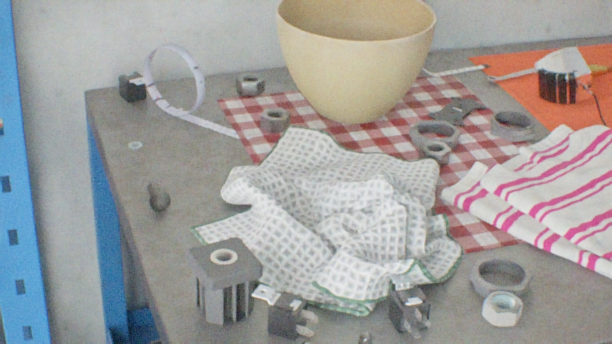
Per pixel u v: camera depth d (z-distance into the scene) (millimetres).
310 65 1045
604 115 1159
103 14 1163
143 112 1123
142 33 1192
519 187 974
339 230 867
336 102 1070
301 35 1031
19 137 747
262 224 864
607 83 1244
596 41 1376
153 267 858
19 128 743
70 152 1236
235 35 1235
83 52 1177
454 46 1352
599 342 786
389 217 845
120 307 1309
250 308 803
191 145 1057
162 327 793
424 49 1057
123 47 1192
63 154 1234
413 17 1140
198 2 1197
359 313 806
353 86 1044
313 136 1035
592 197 969
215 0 1203
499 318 795
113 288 1290
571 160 1043
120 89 1152
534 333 793
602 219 930
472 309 820
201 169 1013
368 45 1011
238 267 775
